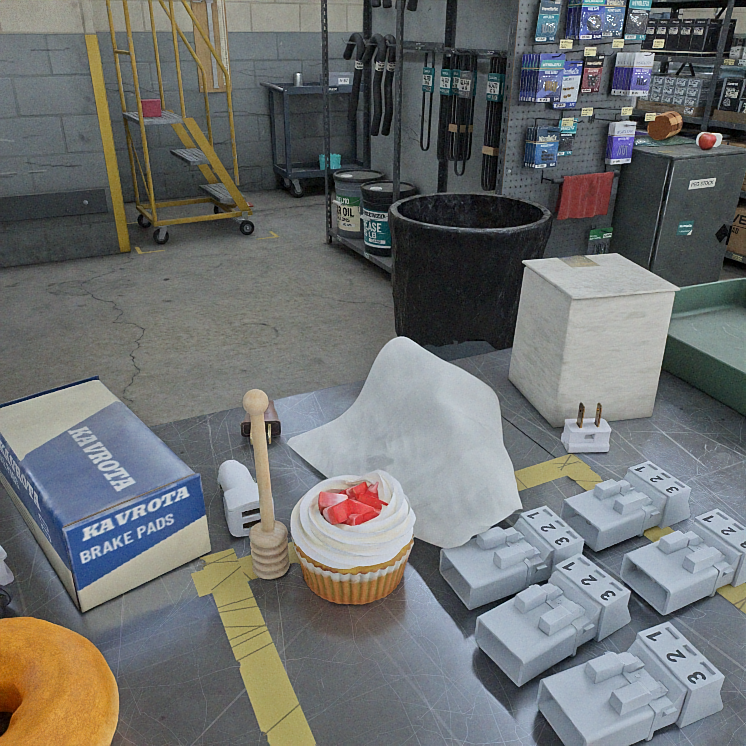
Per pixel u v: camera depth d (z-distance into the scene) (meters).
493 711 0.297
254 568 0.370
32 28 3.570
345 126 5.983
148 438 0.391
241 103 5.521
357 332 3.167
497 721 0.293
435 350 2.406
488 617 0.320
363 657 0.322
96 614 0.345
